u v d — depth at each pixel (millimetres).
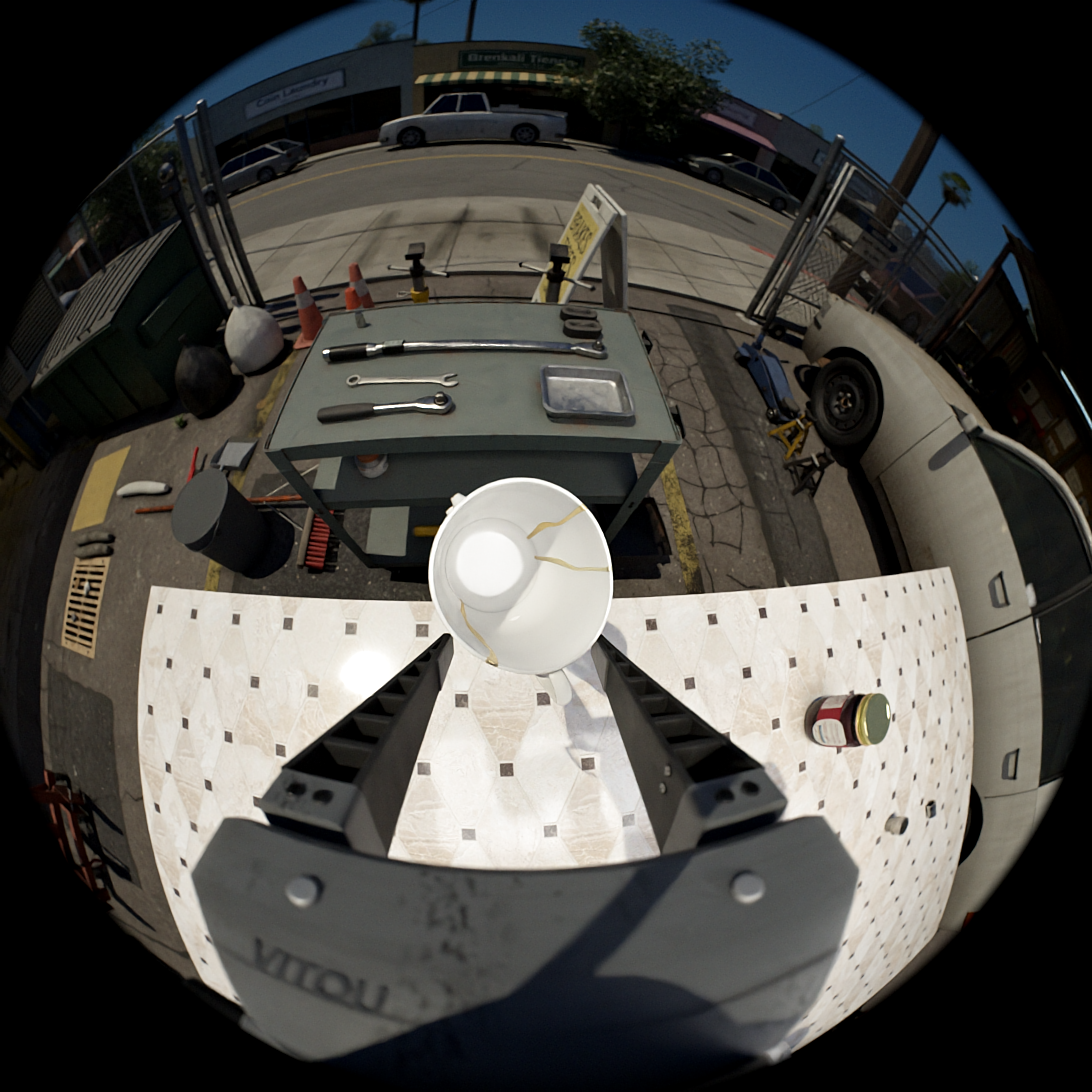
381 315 726
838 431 1780
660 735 86
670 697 107
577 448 651
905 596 539
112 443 1334
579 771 380
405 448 606
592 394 669
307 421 580
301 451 566
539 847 335
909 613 523
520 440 619
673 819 66
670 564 1435
